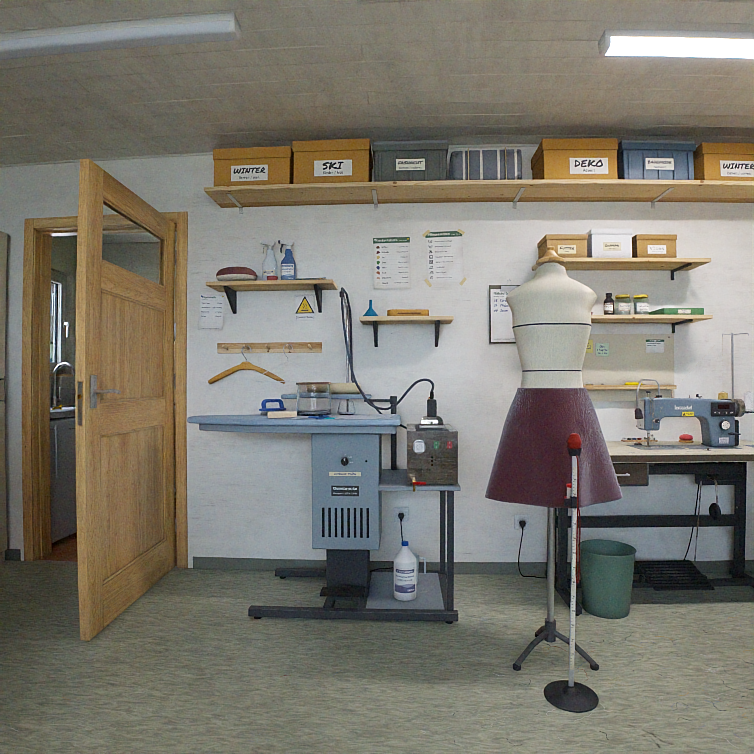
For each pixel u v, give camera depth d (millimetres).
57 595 2521
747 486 2801
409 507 2897
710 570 2801
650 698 1673
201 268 2969
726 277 2816
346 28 1909
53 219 3007
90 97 2339
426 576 2713
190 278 2972
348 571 2449
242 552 2944
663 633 2127
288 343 2919
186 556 2948
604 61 2091
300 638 2135
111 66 2107
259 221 2954
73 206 3013
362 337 2918
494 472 1935
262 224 2952
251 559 2934
